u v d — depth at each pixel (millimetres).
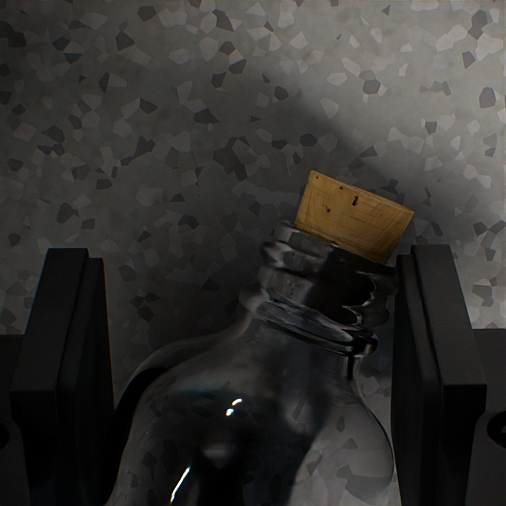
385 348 224
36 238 217
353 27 215
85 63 213
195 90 215
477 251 222
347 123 217
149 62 214
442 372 169
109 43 213
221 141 217
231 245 219
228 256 220
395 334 204
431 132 218
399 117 218
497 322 224
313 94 216
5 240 217
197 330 221
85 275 192
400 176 219
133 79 214
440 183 220
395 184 219
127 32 213
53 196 216
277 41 215
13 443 160
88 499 179
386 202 193
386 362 224
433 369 172
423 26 216
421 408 172
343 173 219
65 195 216
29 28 212
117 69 214
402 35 216
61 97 214
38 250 218
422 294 188
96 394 189
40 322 179
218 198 218
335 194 193
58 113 214
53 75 213
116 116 215
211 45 214
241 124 216
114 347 221
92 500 183
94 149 215
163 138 216
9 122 214
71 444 170
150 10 212
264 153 217
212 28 214
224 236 219
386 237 196
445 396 168
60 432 169
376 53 216
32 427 167
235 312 221
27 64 213
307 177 218
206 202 218
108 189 217
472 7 216
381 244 196
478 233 222
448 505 168
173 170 217
